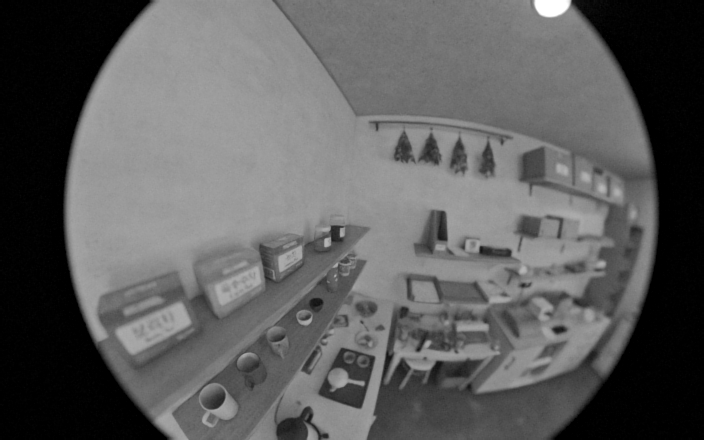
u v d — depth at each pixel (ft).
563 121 1.434
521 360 1.684
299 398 1.301
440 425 1.493
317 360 2.124
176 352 0.275
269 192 1.630
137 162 0.322
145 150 0.358
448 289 3.440
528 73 1.054
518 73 1.176
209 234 0.936
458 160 3.236
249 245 1.389
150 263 0.427
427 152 3.476
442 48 1.375
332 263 1.925
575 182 1.726
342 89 2.872
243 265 0.916
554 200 2.633
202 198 0.857
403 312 4.020
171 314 0.346
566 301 1.823
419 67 1.927
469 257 2.999
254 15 0.603
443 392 2.571
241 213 1.273
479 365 2.361
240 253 1.002
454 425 1.366
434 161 3.563
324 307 2.284
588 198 1.856
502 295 2.662
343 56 1.849
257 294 1.030
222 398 0.452
